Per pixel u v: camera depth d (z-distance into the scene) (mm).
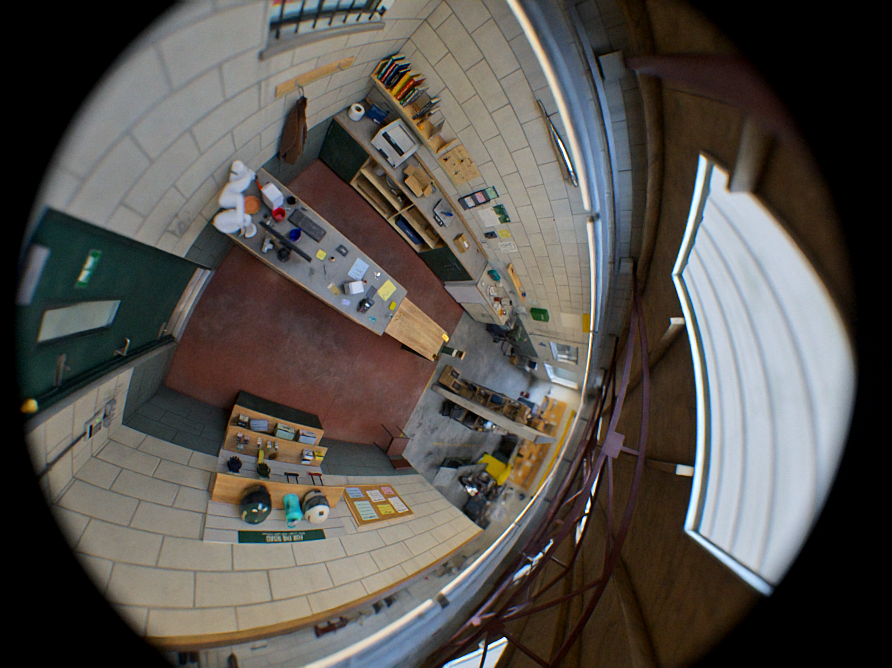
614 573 619
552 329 4309
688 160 412
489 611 2324
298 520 985
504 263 3179
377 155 1654
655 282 1316
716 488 309
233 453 1252
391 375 3458
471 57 747
